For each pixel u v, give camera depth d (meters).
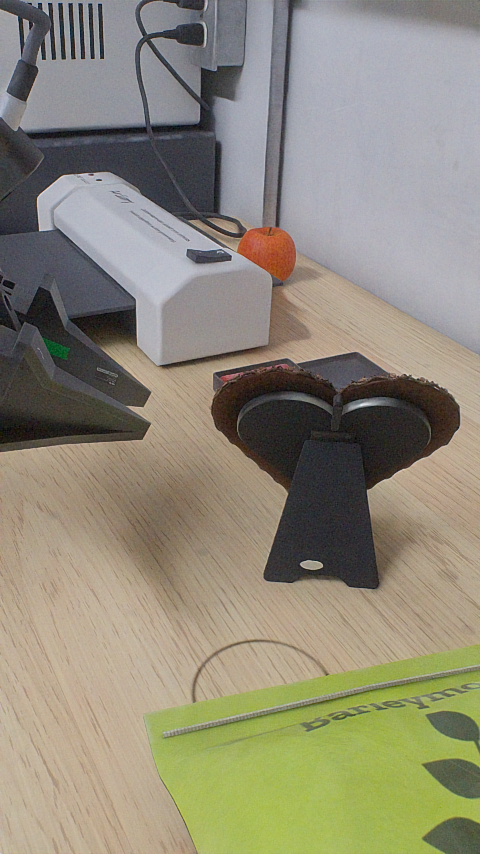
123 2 0.982
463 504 0.547
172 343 0.689
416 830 0.260
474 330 0.759
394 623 0.447
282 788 0.284
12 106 0.355
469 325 0.763
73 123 1.020
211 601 0.456
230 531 0.511
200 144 1.091
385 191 0.830
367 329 0.795
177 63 1.047
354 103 0.845
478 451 0.606
